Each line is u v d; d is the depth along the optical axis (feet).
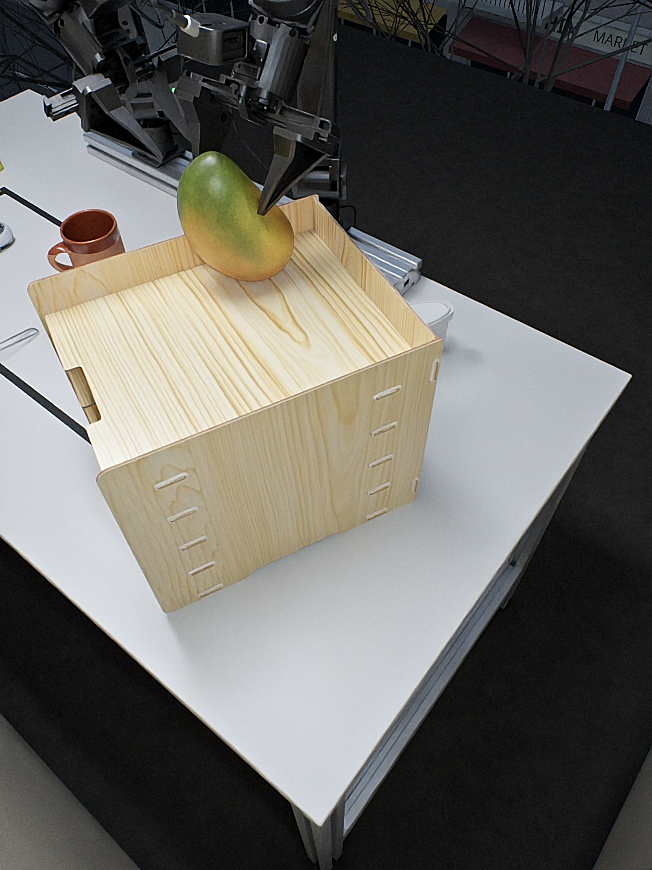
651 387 6.357
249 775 4.388
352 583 2.487
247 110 1.979
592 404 2.989
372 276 2.219
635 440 5.984
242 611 2.428
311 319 2.239
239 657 2.327
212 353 2.150
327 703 2.230
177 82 2.175
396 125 9.307
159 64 2.143
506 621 4.993
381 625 2.389
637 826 3.696
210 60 1.725
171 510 1.970
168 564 2.179
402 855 4.108
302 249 2.464
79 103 2.074
